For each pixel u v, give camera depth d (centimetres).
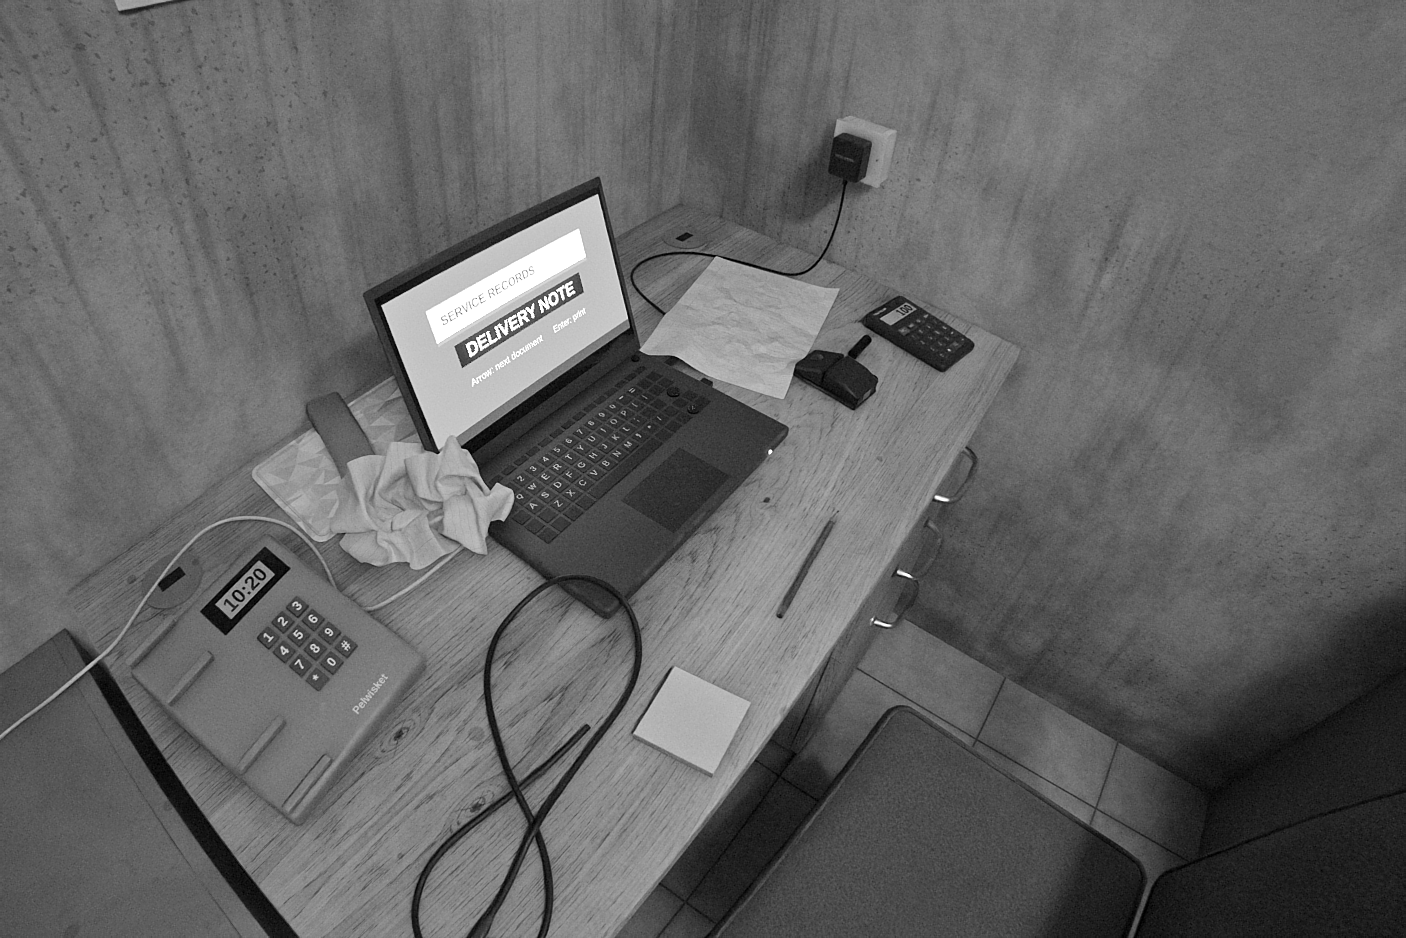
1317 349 78.5
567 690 64.3
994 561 135.4
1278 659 103.7
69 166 50.0
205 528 73.2
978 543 135.6
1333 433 82.0
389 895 49.8
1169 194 82.1
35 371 54.8
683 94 118.8
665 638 68.8
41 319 53.5
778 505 81.5
